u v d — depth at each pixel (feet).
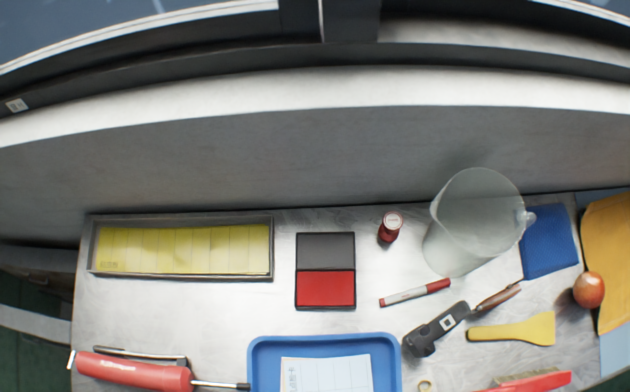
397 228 2.122
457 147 1.872
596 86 1.603
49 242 3.276
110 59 1.561
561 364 1.853
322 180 2.163
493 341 1.990
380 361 1.991
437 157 1.961
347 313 2.139
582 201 2.339
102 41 1.448
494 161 2.010
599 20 1.457
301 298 2.147
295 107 1.577
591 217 2.266
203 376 1.988
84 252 2.359
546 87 1.594
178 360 1.977
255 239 2.332
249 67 1.650
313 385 1.929
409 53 1.589
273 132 1.723
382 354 2.009
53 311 4.663
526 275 2.146
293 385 1.932
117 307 2.181
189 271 2.254
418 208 2.406
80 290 2.231
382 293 2.180
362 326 2.100
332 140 1.798
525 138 1.789
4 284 4.837
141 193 2.248
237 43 1.571
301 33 1.541
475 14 1.581
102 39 1.441
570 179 2.253
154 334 2.104
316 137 1.772
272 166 2.003
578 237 2.229
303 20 1.475
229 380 1.978
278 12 1.435
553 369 1.797
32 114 1.705
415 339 1.847
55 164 1.861
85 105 1.681
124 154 1.822
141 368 1.855
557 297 2.062
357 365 1.970
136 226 2.429
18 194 2.209
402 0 1.536
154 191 2.227
